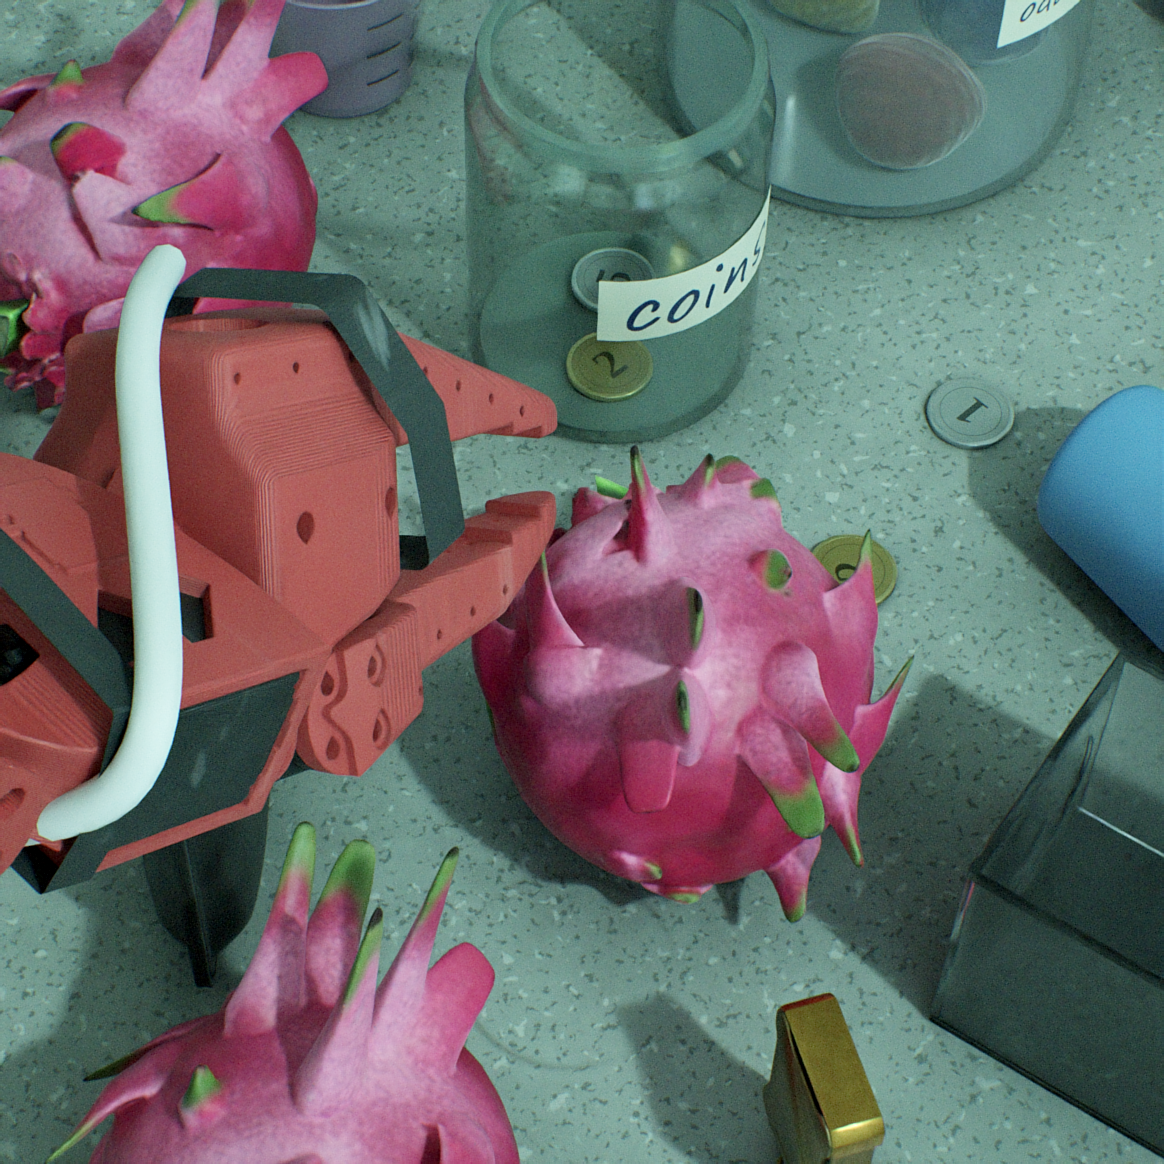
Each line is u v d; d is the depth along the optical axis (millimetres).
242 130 796
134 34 808
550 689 697
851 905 756
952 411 847
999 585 815
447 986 642
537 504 496
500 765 778
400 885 757
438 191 896
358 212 890
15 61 925
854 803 709
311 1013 642
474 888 757
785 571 700
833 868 762
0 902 752
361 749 433
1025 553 821
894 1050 732
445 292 872
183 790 394
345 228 886
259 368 417
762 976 744
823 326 867
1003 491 834
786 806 674
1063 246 888
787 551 718
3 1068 725
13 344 799
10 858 370
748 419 847
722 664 692
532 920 752
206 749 392
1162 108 922
